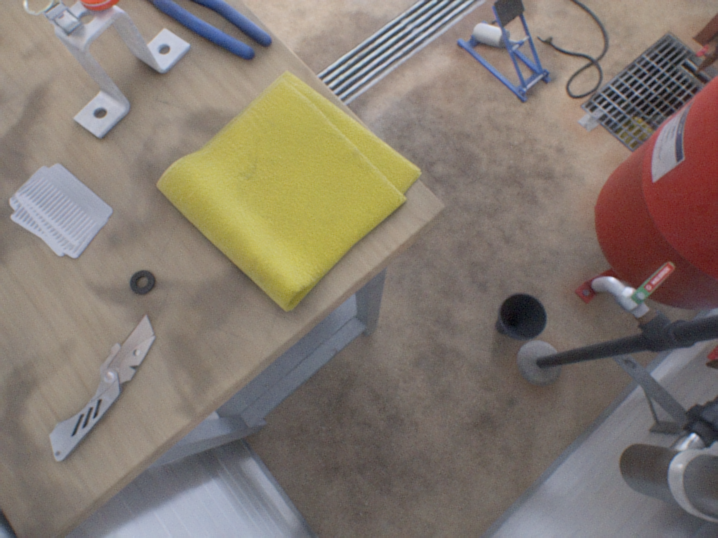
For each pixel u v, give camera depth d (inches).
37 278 18.14
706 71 61.00
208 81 20.53
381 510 46.35
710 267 33.05
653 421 39.33
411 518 46.12
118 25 18.51
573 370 49.83
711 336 24.76
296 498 46.75
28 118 20.12
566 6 63.04
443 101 59.18
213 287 17.95
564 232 54.14
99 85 19.80
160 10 21.63
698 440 27.38
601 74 59.28
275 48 20.97
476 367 50.05
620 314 51.42
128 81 20.58
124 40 19.60
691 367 42.29
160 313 17.70
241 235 17.36
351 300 43.41
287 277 16.89
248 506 36.22
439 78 60.13
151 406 16.77
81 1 16.77
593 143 57.27
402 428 48.44
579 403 48.90
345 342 42.35
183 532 25.47
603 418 47.13
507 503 46.38
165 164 19.43
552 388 49.35
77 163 19.50
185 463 31.92
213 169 18.79
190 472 31.59
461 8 63.21
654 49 61.13
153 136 19.80
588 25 62.13
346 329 42.67
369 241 18.39
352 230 18.18
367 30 62.35
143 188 19.14
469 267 53.12
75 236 18.50
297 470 47.46
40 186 19.12
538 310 46.04
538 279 52.63
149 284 17.89
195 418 16.74
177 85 20.49
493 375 49.79
